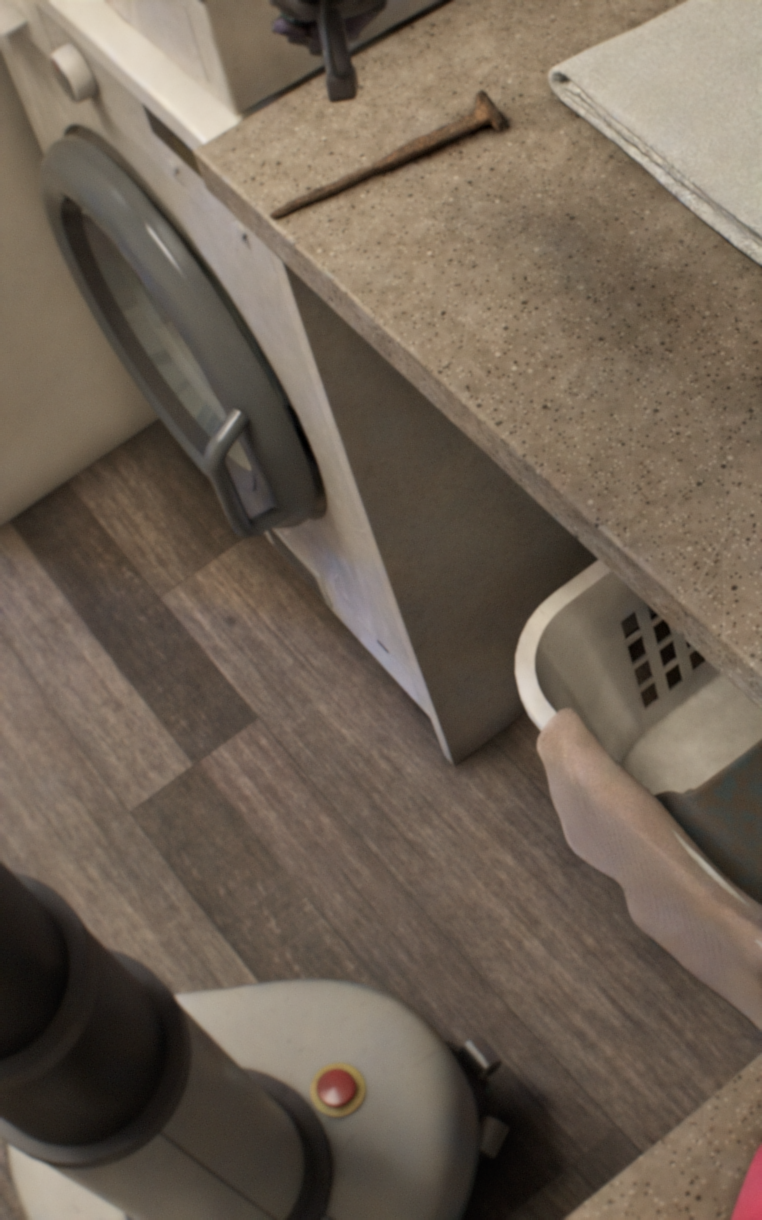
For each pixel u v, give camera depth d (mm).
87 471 2055
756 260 964
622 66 1032
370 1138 1320
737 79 1031
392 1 1111
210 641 1906
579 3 1113
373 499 1402
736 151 989
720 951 1490
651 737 1813
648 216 992
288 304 1202
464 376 927
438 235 990
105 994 922
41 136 1639
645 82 1028
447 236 989
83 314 1895
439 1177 1309
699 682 1835
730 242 975
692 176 978
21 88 1583
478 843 1753
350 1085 1337
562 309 952
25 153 1688
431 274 972
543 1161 1558
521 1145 1568
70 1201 1288
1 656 1904
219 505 2016
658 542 859
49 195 1529
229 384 1408
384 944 1691
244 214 1039
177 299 1378
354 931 1700
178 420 1732
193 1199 1110
